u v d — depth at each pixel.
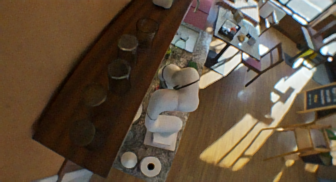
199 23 2.190
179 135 0.994
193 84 0.553
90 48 0.521
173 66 0.677
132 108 0.438
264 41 3.299
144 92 0.466
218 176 1.798
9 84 0.249
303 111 2.476
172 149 0.930
